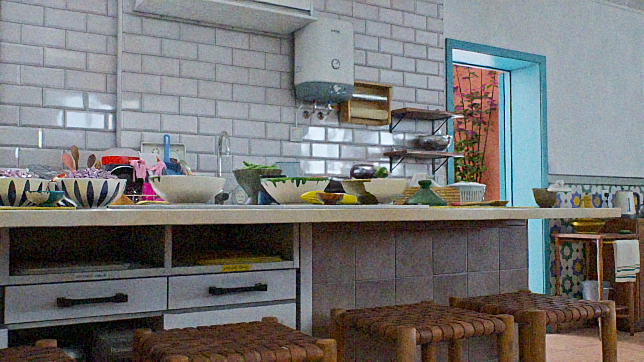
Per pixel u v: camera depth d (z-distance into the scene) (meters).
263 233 1.889
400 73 4.138
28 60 3.064
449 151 4.319
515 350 2.168
